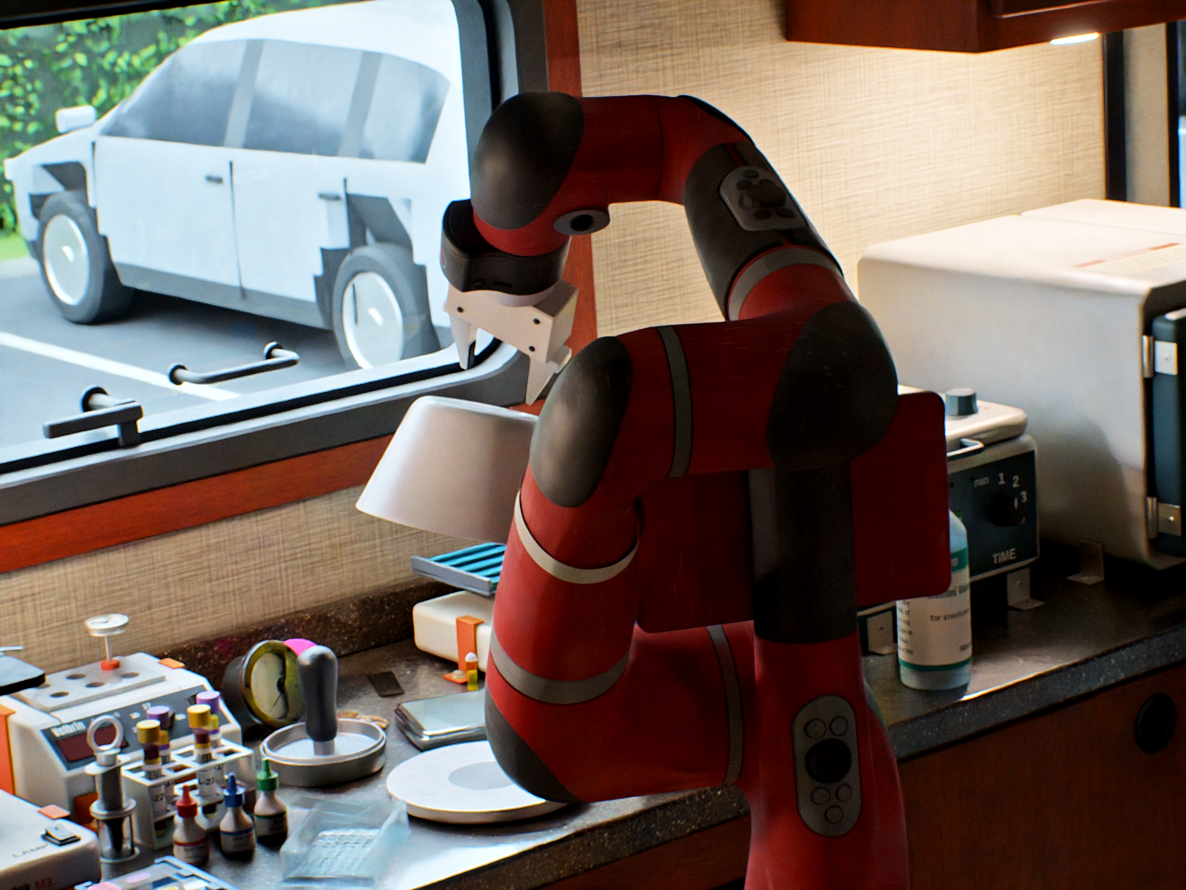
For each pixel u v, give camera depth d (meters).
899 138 3.643
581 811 2.724
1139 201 3.979
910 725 2.911
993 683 2.997
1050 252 3.429
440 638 3.160
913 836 2.986
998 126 3.744
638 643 2.350
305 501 3.187
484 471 2.642
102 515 3.032
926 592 2.360
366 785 2.827
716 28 3.442
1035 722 3.072
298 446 3.161
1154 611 3.192
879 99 3.614
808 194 3.565
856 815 2.313
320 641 3.201
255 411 3.168
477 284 2.468
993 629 3.167
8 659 2.619
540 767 2.323
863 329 2.071
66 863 2.566
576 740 2.297
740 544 2.311
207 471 3.097
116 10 3.000
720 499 2.299
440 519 2.631
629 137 2.376
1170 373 3.179
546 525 2.106
